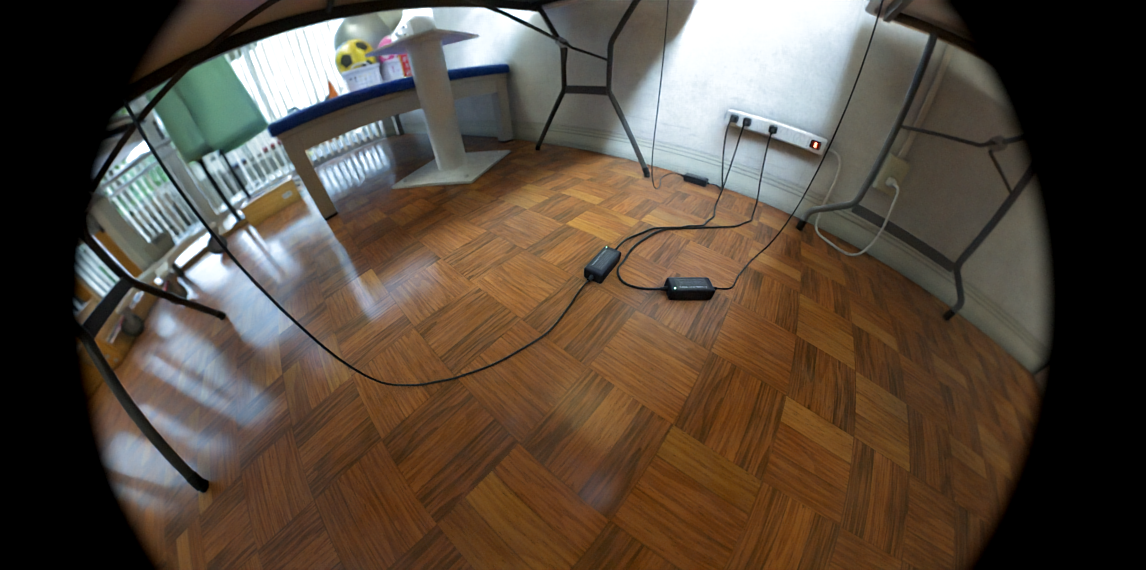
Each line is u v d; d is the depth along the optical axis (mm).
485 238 639
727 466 269
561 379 372
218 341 414
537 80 1082
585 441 309
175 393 284
